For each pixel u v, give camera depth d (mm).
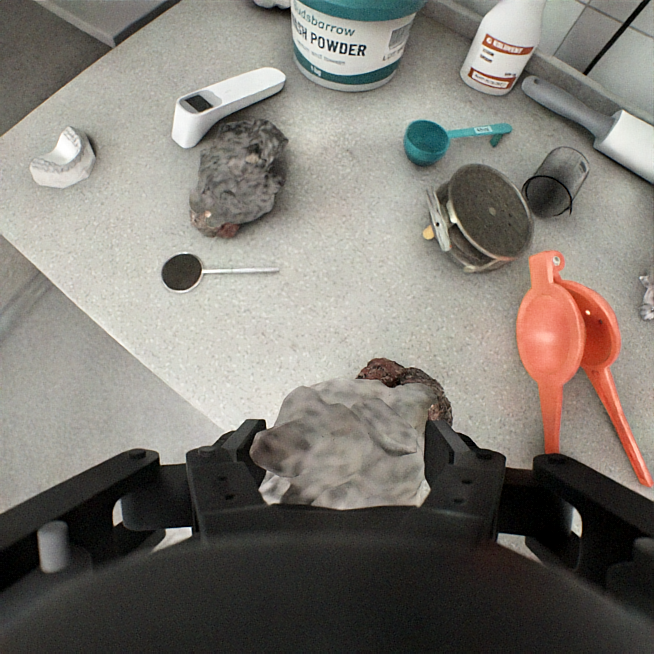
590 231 422
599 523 72
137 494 98
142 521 98
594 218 428
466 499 70
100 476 89
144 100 440
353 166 424
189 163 414
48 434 1166
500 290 391
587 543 75
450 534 54
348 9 340
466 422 350
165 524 100
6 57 789
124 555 87
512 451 344
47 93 910
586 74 475
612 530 69
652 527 63
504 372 366
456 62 491
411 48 493
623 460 345
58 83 918
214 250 385
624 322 390
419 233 404
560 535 91
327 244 394
